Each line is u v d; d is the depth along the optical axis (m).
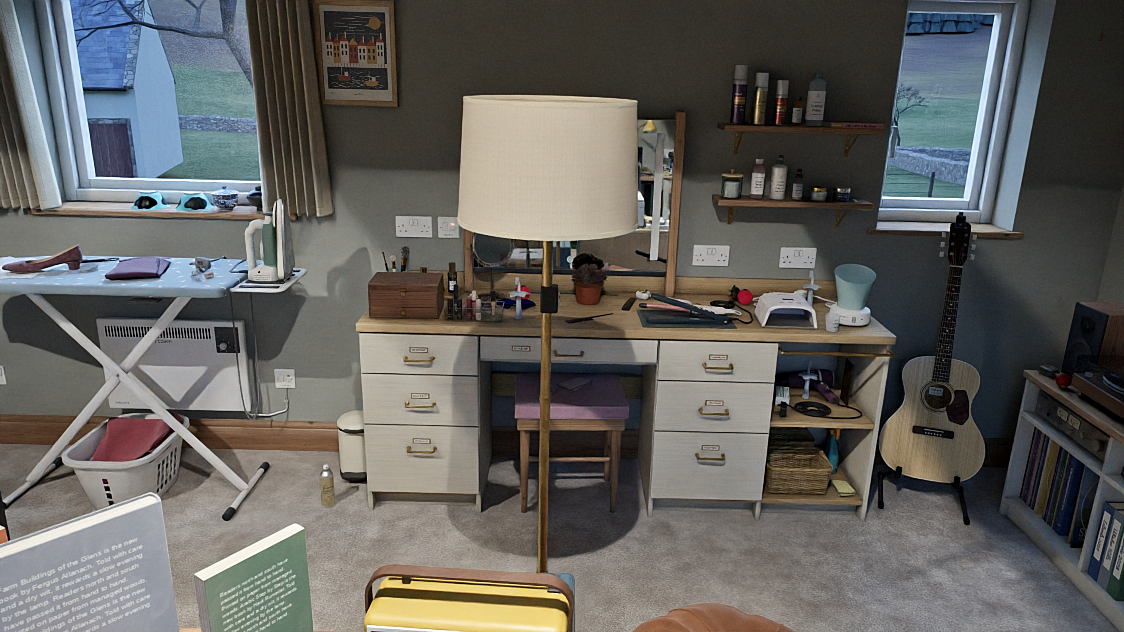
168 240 3.283
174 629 0.962
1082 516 2.787
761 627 1.985
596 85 3.095
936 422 3.163
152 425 3.239
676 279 3.301
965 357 3.419
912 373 3.188
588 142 1.496
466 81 3.093
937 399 3.243
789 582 2.715
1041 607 2.620
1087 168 3.181
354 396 3.484
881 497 3.234
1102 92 3.095
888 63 3.067
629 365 3.436
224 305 3.364
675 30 3.035
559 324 2.886
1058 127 3.135
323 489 3.076
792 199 3.137
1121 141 3.149
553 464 3.478
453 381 2.907
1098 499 2.600
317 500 3.147
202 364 3.355
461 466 3.009
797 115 3.033
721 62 3.068
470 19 3.026
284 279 2.874
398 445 2.984
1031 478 3.072
